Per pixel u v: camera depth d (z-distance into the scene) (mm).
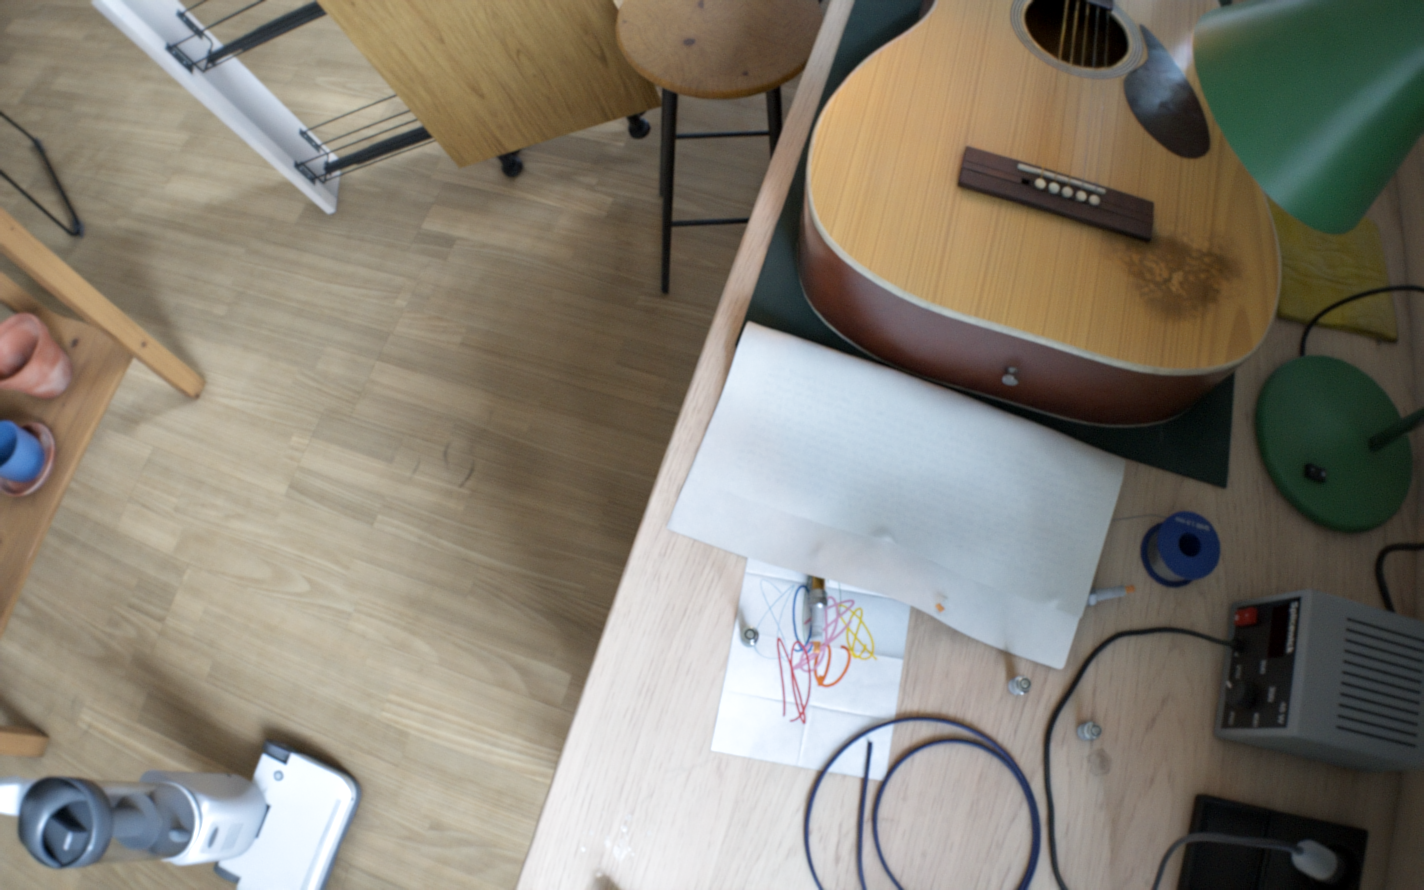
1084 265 606
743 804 581
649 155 1863
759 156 1860
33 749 1359
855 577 621
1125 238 614
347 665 1469
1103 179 635
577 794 583
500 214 1810
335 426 1635
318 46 2020
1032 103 663
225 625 1491
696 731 599
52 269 1195
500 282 1748
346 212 1821
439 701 1448
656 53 1193
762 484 662
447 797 1389
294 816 1308
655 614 629
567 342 1696
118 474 1600
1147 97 668
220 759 1402
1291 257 735
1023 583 630
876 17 842
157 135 1930
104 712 1425
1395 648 530
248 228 1813
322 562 1537
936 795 581
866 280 611
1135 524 651
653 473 1598
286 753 1352
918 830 572
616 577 1528
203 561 1535
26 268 1160
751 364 682
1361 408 666
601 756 593
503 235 1790
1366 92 329
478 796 1390
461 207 1818
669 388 1659
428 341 1700
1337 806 566
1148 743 590
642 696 608
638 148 1870
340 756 1410
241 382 1672
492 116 1626
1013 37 691
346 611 1504
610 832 574
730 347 707
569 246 1777
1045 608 619
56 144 1939
